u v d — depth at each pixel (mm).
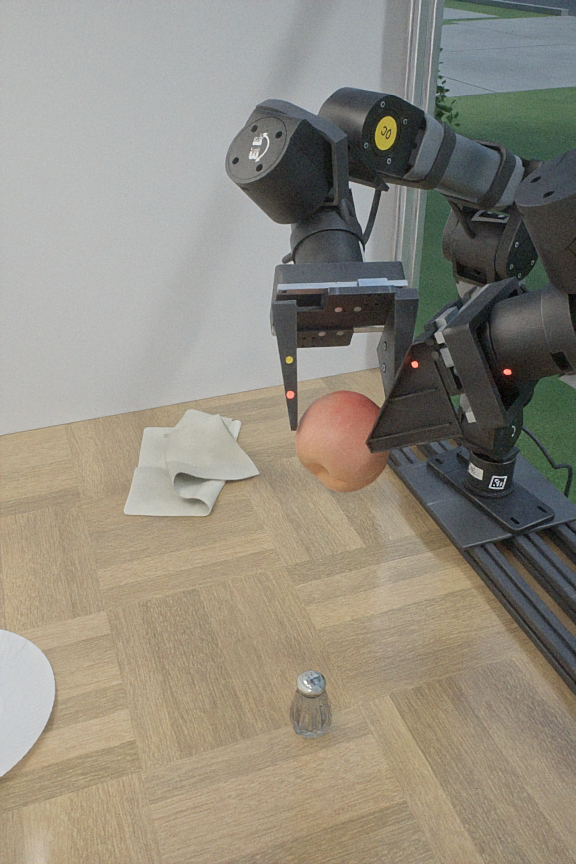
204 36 1090
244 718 833
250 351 1372
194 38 1087
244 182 593
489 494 1067
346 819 738
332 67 1170
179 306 1284
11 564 1036
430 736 812
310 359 1422
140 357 1308
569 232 426
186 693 860
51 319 1224
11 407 1277
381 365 653
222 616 955
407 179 713
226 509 1129
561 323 473
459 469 1126
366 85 1200
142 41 1067
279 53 1134
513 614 942
